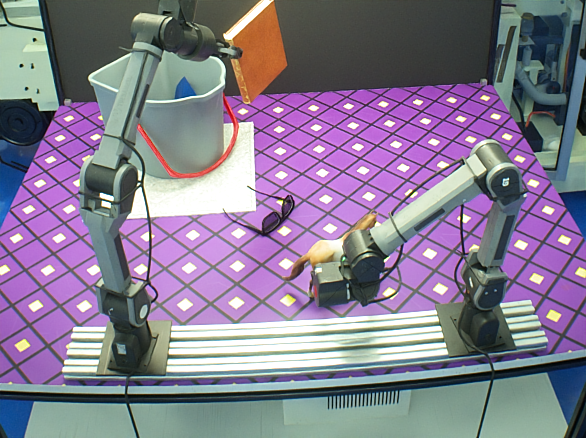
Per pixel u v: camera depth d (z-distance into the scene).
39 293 1.441
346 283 1.144
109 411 1.670
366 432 1.607
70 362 1.235
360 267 1.118
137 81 1.146
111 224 1.095
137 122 1.156
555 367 1.283
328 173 1.840
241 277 1.492
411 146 1.943
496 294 1.201
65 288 1.458
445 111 2.108
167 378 1.230
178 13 1.252
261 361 1.244
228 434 1.612
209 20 2.118
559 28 3.238
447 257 1.526
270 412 1.673
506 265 1.489
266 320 1.375
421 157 1.892
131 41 2.134
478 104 2.138
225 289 1.459
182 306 1.413
